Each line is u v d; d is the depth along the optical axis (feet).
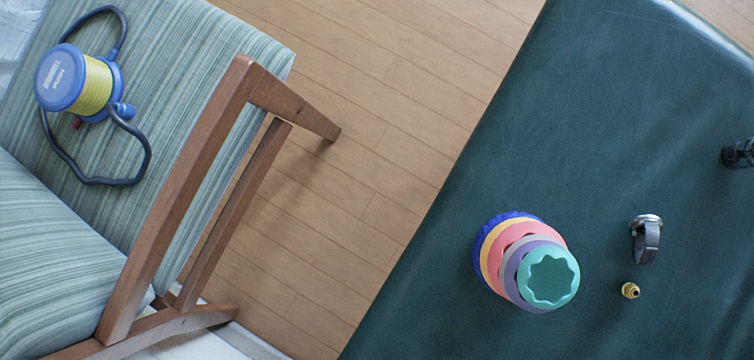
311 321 4.306
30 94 3.049
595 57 2.517
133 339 2.512
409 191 4.256
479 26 4.241
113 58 2.910
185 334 3.756
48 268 2.131
